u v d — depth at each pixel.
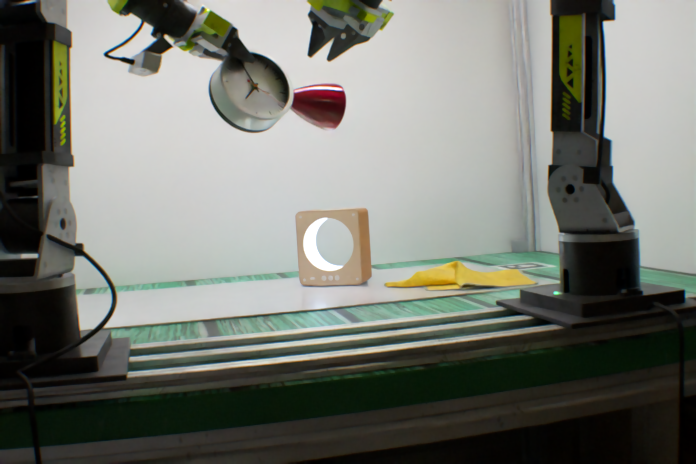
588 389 0.824
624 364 0.823
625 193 1.432
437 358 0.782
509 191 1.784
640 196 1.386
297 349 0.817
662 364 0.836
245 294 1.342
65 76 0.784
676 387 0.853
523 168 1.766
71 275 0.765
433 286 1.289
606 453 2.161
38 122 0.796
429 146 1.733
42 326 0.721
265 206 1.650
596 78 0.919
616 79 1.429
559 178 0.899
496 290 1.219
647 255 1.377
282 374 0.745
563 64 0.884
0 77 0.771
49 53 0.762
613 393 0.843
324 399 0.743
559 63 0.886
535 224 1.771
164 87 1.589
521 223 1.794
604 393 0.841
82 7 1.541
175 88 1.595
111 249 1.576
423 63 1.722
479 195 1.766
